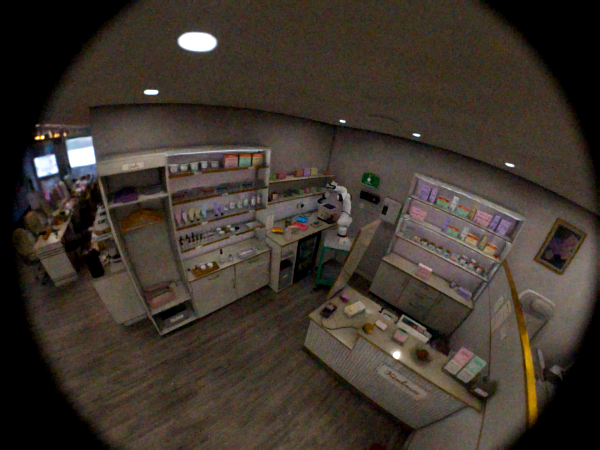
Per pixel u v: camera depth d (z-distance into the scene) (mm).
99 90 542
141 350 1661
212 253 2358
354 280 3468
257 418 1403
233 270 2320
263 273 2780
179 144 1595
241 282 2515
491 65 196
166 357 1701
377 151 2770
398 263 2764
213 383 1613
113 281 1577
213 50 363
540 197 1442
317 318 1752
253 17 225
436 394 1078
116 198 1203
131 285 1761
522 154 660
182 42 290
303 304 2827
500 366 867
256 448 1154
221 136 1876
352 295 2080
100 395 1063
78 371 1129
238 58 431
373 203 3072
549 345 1478
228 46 345
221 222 2350
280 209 3038
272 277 2887
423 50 245
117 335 1690
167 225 1835
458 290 2259
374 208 3075
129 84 565
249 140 2145
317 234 3057
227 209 2197
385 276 2865
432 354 1153
